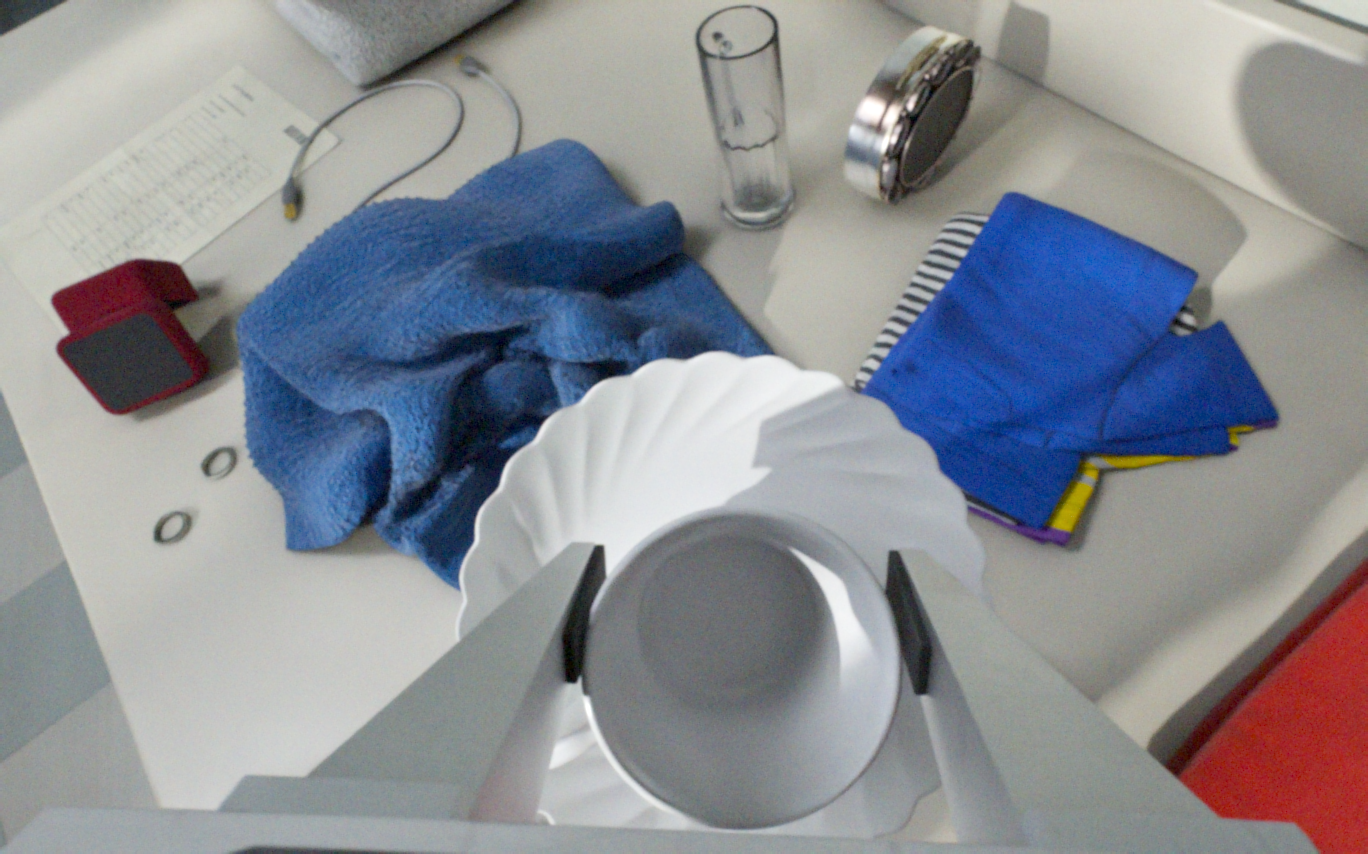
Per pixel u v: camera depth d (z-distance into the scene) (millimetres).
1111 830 82
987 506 384
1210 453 384
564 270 459
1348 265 423
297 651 419
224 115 655
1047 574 373
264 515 463
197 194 612
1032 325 408
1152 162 476
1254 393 392
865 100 434
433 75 635
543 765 123
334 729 396
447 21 625
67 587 1550
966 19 531
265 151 623
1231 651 345
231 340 534
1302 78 394
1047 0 475
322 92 649
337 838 67
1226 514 373
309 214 581
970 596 140
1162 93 455
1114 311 405
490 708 109
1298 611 349
